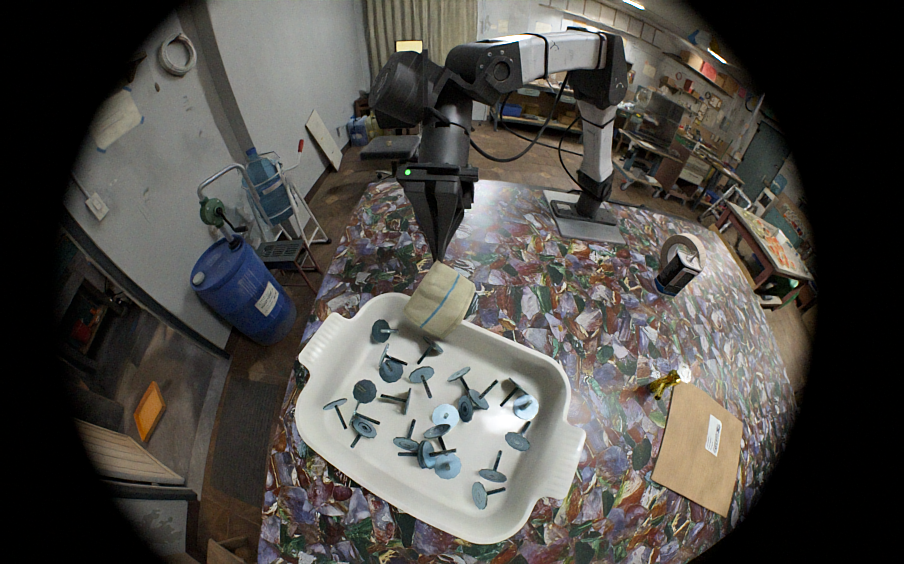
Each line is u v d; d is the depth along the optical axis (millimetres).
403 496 217
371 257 503
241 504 748
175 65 460
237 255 952
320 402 300
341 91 2430
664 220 606
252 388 1140
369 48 2616
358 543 213
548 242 522
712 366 313
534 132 3360
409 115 207
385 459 278
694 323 379
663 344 360
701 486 184
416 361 361
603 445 276
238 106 927
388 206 608
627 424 288
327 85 2067
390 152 1770
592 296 434
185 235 870
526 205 606
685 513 169
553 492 191
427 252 507
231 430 980
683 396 290
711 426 241
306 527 218
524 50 174
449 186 205
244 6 630
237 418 1026
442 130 221
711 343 344
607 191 468
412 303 323
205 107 774
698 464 209
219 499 732
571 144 3153
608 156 391
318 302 440
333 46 1916
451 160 226
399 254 505
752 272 1066
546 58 192
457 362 359
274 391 1144
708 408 262
